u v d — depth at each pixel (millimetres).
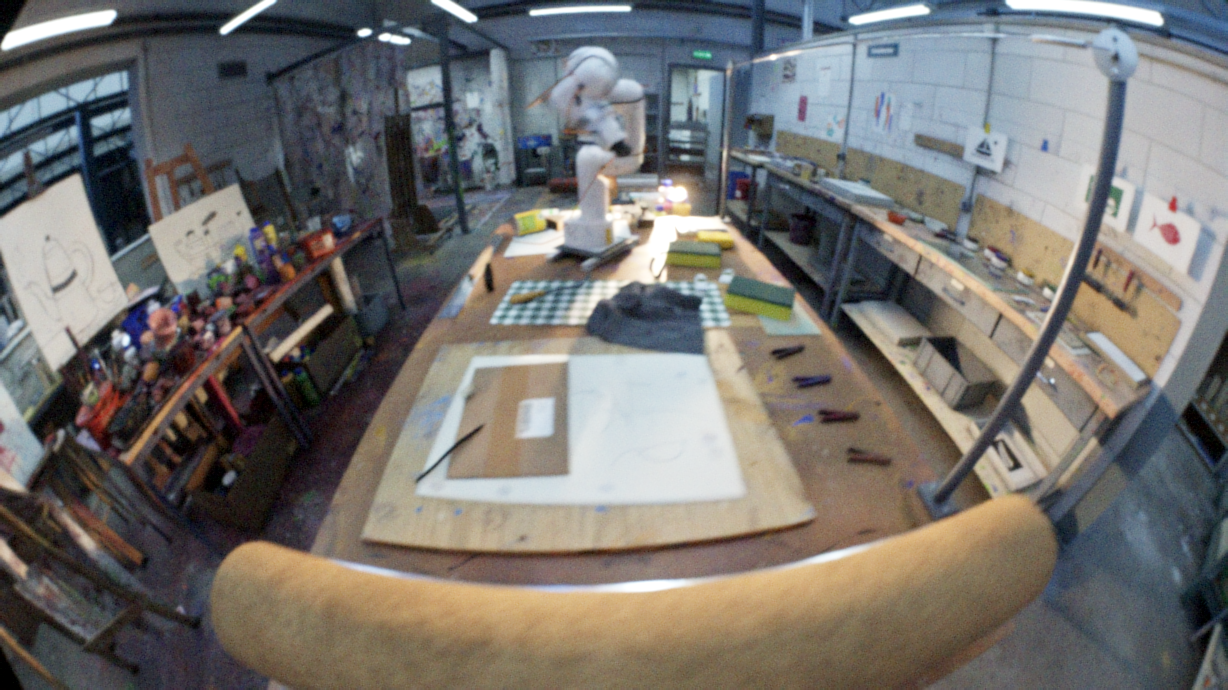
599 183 979
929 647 152
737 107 5870
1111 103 97
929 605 166
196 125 1748
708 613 191
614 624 187
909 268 1569
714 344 704
